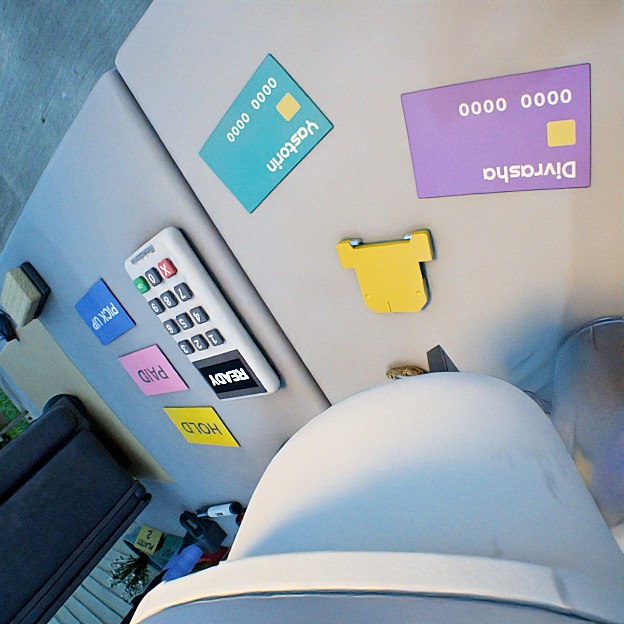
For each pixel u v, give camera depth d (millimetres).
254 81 213
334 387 324
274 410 381
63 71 1223
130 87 255
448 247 218
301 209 248
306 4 179
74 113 1308
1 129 1564
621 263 177
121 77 264
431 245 218
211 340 322
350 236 243
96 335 470
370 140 205
